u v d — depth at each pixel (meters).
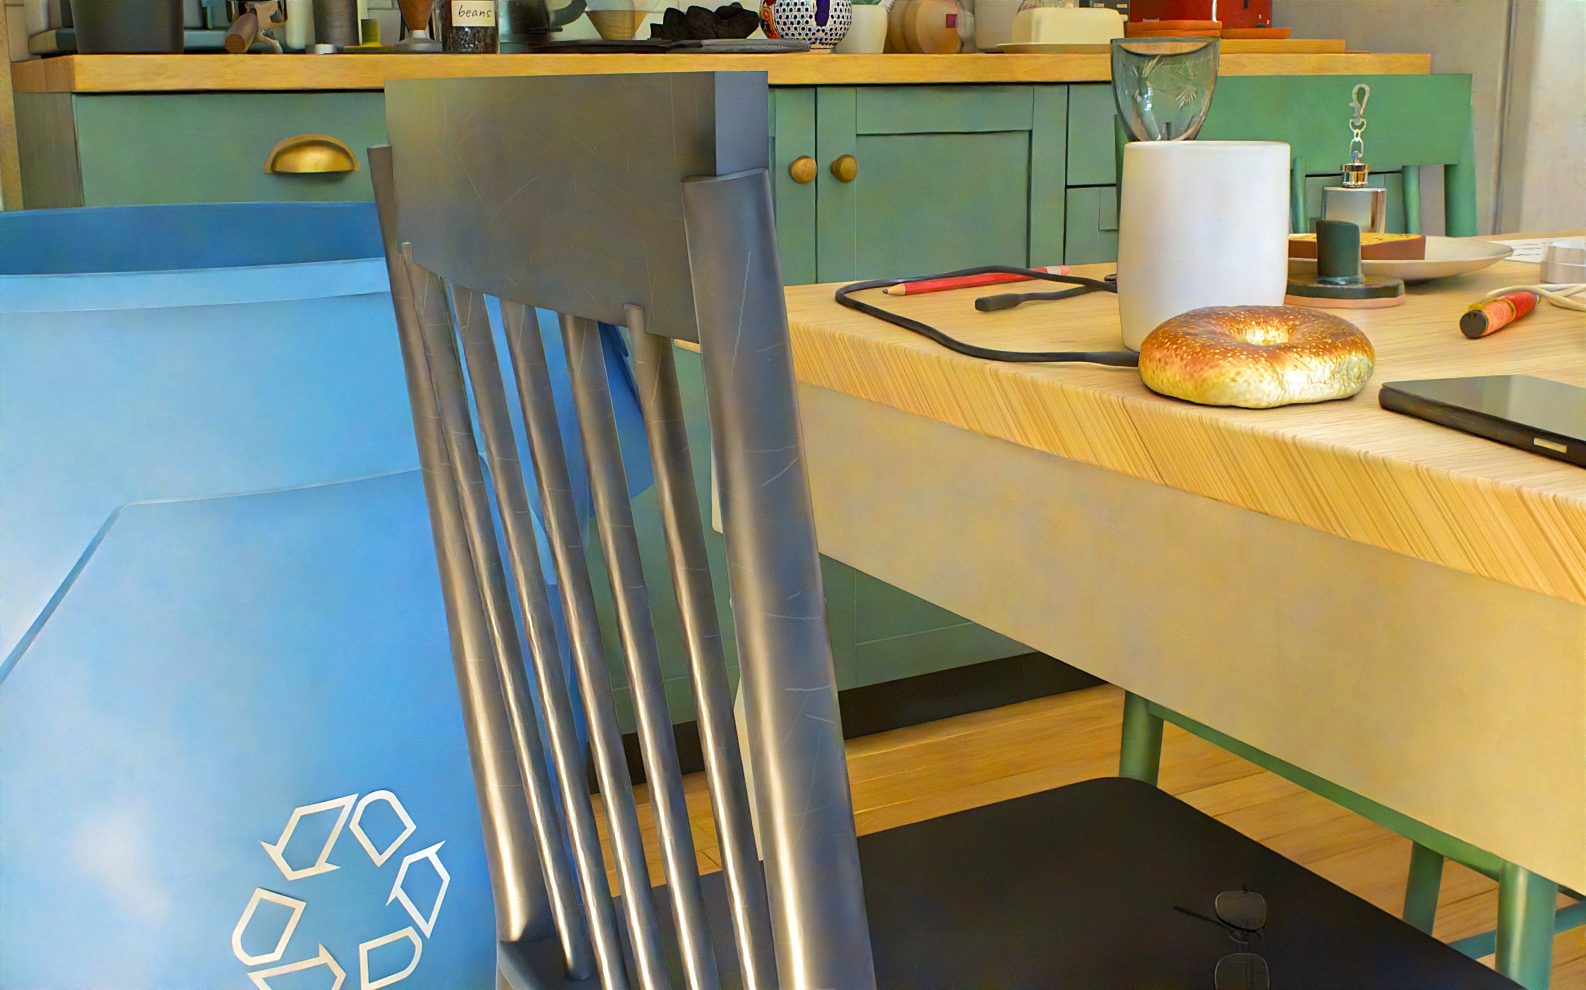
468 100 0.649
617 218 0.555
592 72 2.026
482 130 0.639
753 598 0.524
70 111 1.814
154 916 1.056
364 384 1.030
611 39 2.122
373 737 1.094
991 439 0.889
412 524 1.088
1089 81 2.375
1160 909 0.945
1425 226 2.794
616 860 0.737
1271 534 0.721
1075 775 2.356
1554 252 1.126
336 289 0.995
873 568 1.006
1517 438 0.622
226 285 0.964
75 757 1.027
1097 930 0.922
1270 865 0.997
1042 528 0.859
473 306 0.730
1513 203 2.644
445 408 0.802
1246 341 0.755
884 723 2.516
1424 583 0.653
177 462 0.985
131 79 1.787
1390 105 1.535
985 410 0.822
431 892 1.146
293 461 1.013
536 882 0.912
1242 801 2.265
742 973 0.623
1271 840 2.148
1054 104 2.379
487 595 0.825
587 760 2.293
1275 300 0.830
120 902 1.050
